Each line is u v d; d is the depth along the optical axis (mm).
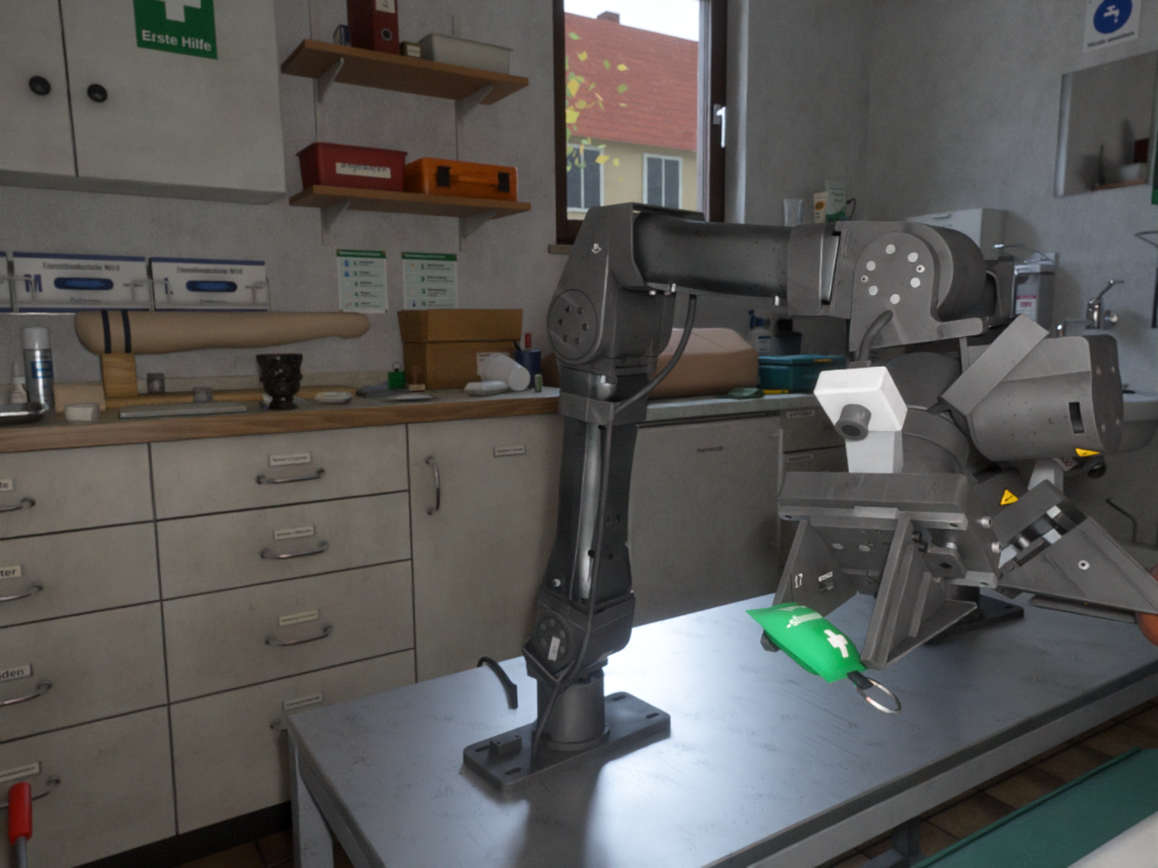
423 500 1808
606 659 754
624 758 731
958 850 650
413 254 2283
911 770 710
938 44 2925
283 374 1638
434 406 1778
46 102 1647
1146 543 2472
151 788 1578
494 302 2430
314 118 2112
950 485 417
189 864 1690
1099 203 2527
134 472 1506
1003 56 2738
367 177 1992
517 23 2379
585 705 727
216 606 1604
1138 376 2473
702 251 574
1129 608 520
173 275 1915
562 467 695
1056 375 431
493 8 2336
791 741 758
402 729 788
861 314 488
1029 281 2709
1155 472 2456
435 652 1862
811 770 710
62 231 1856
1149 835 662
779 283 535
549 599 716
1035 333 432
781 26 2907
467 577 1885
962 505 411
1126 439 2212
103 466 1479
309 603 1699
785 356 2570
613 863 590
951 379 481
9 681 1440
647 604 2107
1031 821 682
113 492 1492
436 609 1852
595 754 729
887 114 3116
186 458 1549
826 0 3007
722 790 680
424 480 1805
